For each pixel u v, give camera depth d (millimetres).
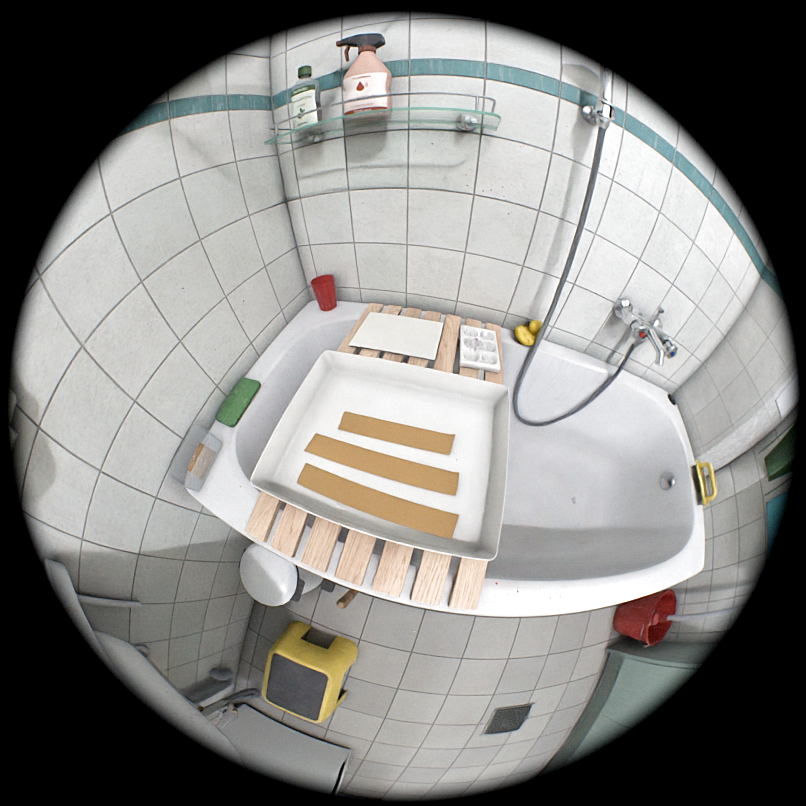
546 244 373
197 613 289
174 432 315
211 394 407
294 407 382
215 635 320
